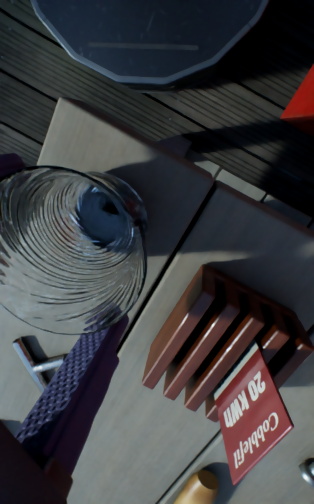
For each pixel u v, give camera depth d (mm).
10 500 80
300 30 870
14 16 951
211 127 985
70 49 734
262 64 908
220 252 232
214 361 217
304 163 987
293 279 232
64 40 729
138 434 310
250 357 207
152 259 240
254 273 234
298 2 851
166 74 726
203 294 195
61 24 718
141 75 733
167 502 339
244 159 1006
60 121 213
